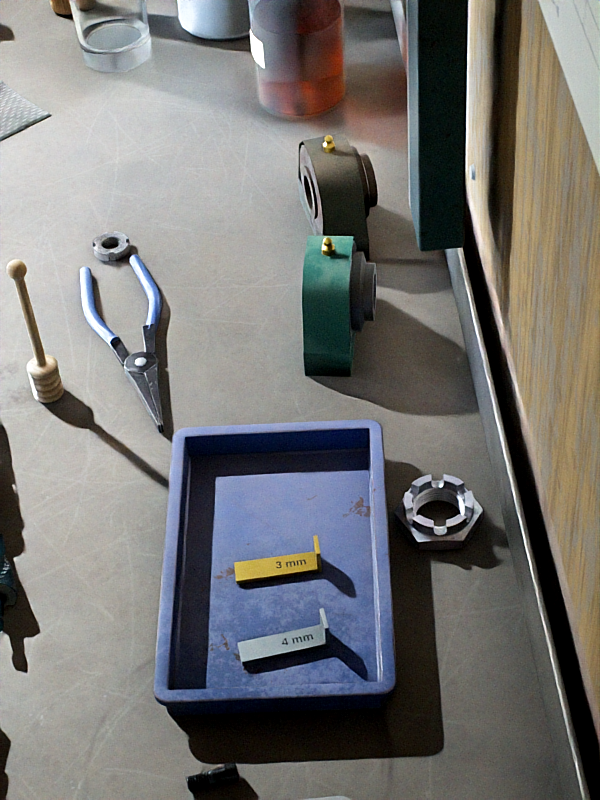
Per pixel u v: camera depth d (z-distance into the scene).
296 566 0.878
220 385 0.997
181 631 0.855
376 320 1.033
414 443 0.950
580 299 0.610
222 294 1.061
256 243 1.098
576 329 0.624
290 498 0.920
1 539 0.907
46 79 1.266
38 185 1.163
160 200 1.141
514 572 0.875
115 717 0.822
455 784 0.781
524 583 0.839
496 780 0.781
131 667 0.844
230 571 0.884
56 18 1.333
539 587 0.804
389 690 0.798
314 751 0.799
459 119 0.766
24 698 0.834
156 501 0.929
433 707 0.814
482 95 0.825
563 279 0.642
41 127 1.217
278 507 0.916
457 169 0.787
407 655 0.839
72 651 0.854
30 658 0.852
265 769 0.794
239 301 1.055
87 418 0.983
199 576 0.882
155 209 1.133
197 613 0.864
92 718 0.822
